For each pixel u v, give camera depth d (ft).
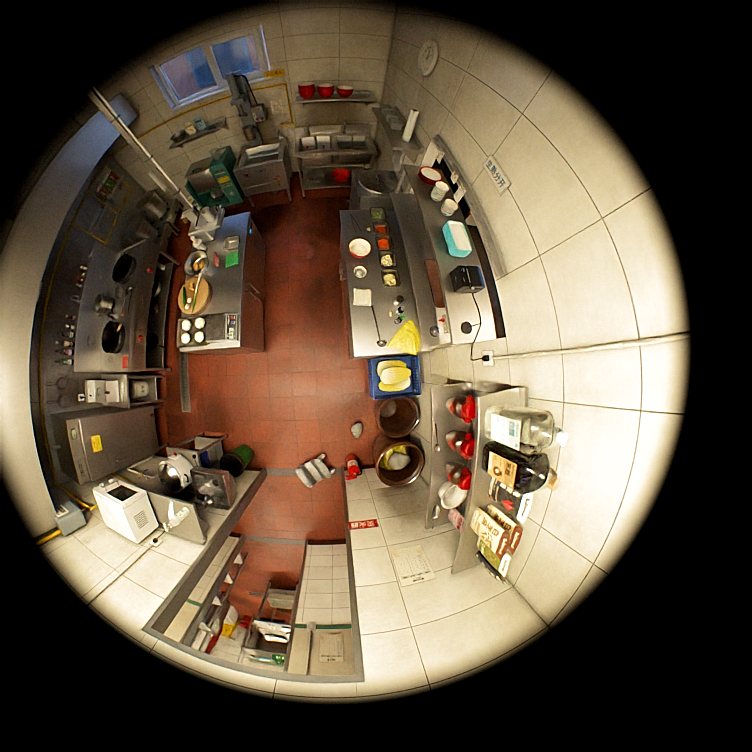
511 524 1.429
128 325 5.345
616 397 0.754
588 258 0.966
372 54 2.401
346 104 4.708
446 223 3.426
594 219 0.745
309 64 2.835
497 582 1.329
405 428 6.140
